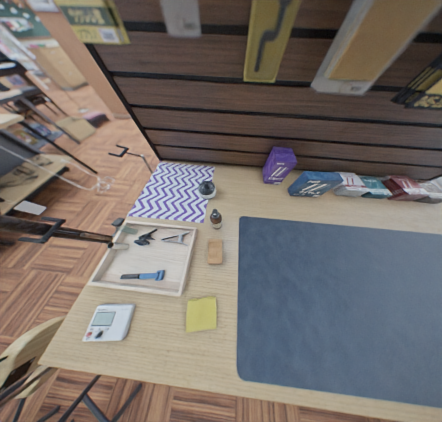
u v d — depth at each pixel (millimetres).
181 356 251
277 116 377
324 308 296
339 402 224
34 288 923
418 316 292
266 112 362
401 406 223
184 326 276
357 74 200
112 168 1690
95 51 281
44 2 1398
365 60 186
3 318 828
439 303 306
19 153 1264
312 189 441
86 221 1238
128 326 270
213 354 253
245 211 449
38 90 2125
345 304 301
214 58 274
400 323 284
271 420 635
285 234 400
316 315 289
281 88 309
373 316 290
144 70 304
